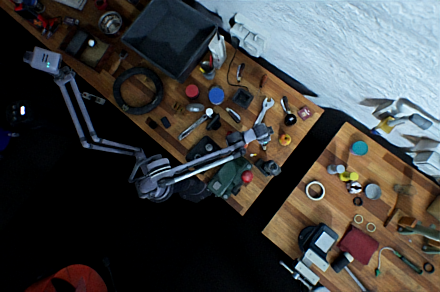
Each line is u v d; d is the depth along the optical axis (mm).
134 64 1327
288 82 1407
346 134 1143
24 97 2336
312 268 1067
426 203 1059
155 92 1286
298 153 1972
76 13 1423
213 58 1225
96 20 1400
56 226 2093
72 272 1778
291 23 827
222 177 892
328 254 1069
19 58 2415
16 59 2417
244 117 1211
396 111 787
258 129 797
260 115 1195
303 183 1129
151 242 1986
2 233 2137
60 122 1398
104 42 1349
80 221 2076
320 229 1013
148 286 1933
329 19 624
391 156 1106
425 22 358
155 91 1287
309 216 1103
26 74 2376
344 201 1097
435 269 1015
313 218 1100
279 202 1319
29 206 2150
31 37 2440
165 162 731
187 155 1189
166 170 721
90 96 2232
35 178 2187
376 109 889
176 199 2021
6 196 2190
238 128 1205
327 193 1110
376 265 1042
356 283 1039
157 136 1245
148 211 2030
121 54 1333
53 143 2223
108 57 1340
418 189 1071
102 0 1410
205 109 1240
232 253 1904
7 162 2244
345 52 732
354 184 1057
